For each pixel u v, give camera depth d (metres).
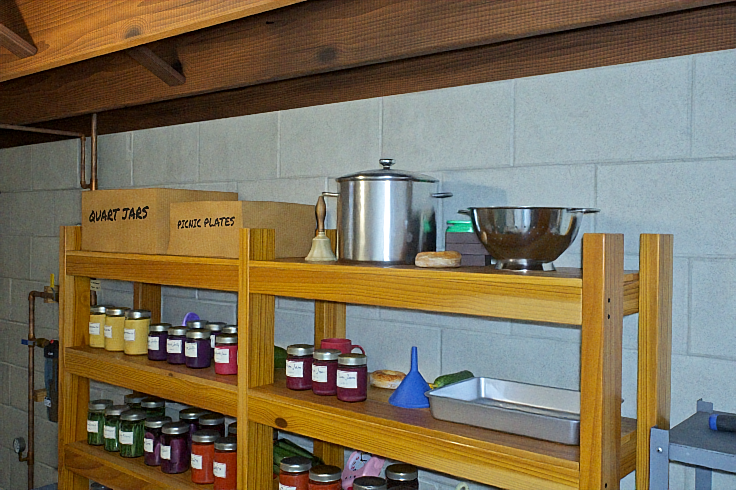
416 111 1.911
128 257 2.097
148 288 2.564
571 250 1.640
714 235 1.447
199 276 1.889
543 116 1.681
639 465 1.434
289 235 1.972
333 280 1.589
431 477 1.884
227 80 1.861
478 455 1.357
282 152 2.234
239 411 1.787
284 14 1.727
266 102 2.455
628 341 1.557
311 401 1.642
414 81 2.062
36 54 1.663
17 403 3.363
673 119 1.496
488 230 1.430
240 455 1.785
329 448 1.999
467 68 1.951
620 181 1.566
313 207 2.045
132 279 2.086
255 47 1.793
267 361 1.817
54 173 3.136
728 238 1.431
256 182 2.310
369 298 1.524
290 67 1.715
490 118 1.770
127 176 2.778
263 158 2.289
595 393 1.211
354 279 1.551
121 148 2.803
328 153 2.112
